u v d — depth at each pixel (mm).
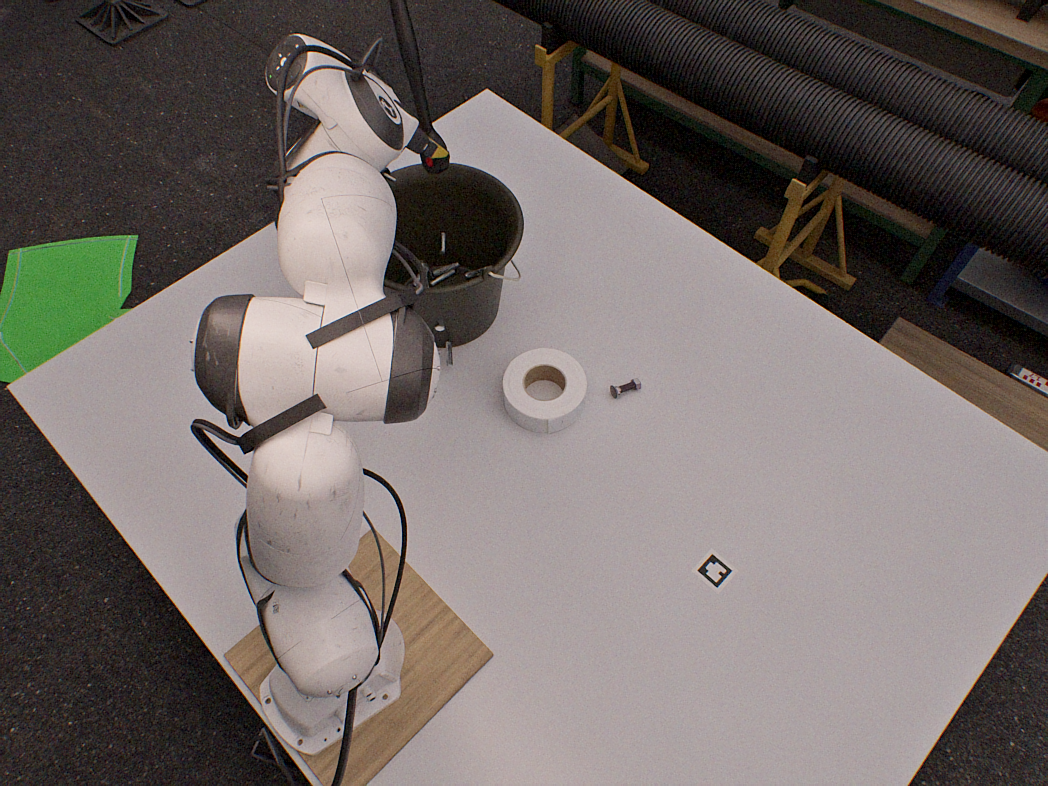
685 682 1155
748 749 1107
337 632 806
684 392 1429
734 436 1380
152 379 1447
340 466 655
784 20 2022
